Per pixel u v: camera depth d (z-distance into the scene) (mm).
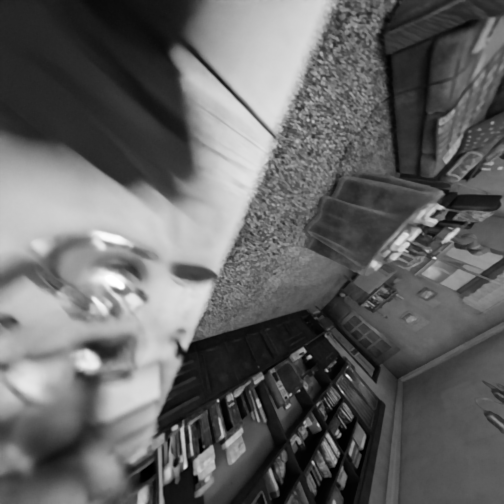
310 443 1881
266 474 1397
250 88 180
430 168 1530
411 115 1165
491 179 2321
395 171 1970
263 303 2350
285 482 1515
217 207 249
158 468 1132
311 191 1372
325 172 1317
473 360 2731
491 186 2440
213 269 332
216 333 2132
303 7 162
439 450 1890
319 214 1571
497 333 2857
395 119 1370
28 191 142
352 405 2321
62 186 150
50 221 161
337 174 1405
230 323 2171
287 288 2488
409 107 1119
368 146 1402
